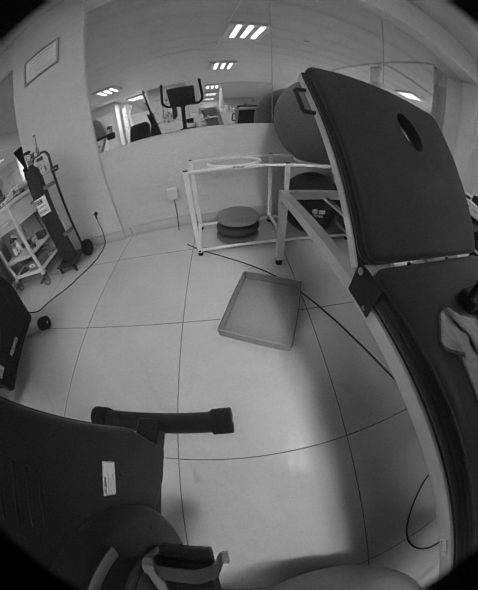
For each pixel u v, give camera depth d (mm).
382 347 350
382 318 350
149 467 324
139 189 1298
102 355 770
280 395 671
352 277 458
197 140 1145
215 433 528
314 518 324
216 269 1174
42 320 795
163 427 518
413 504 241
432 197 399
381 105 370
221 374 737
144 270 1197
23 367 631
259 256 1248
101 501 132
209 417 545
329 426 569
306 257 1233
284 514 351
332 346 801
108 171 1119
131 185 1256
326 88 349
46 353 731
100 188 1170
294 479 445
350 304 957
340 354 771
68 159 913
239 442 552
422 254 400
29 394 533
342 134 361
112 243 1486
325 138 411
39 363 678
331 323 884
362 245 389
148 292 1058
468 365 188
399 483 340
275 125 933
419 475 331
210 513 356
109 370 721
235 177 1403
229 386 702
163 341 841
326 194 897
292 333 856
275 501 391
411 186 387
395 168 380
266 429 583
